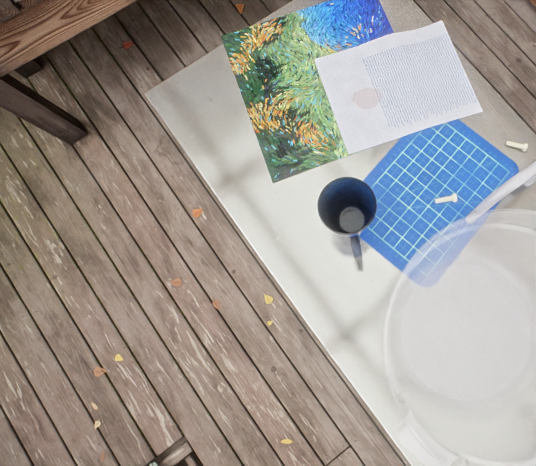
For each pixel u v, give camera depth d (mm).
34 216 1451
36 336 1360
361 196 569
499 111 671
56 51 1599
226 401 1331
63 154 1505
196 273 1421
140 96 1568
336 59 683
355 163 644
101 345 1359
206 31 1637
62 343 1357
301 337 1383
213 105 660
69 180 1484
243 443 1304
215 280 1418
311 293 597
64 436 1294
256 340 1377
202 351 1364
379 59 682
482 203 537
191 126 651
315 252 611
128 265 1421
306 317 589
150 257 1429
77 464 1279
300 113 660
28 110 1292
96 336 1365
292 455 1300
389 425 560
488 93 678
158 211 1467
